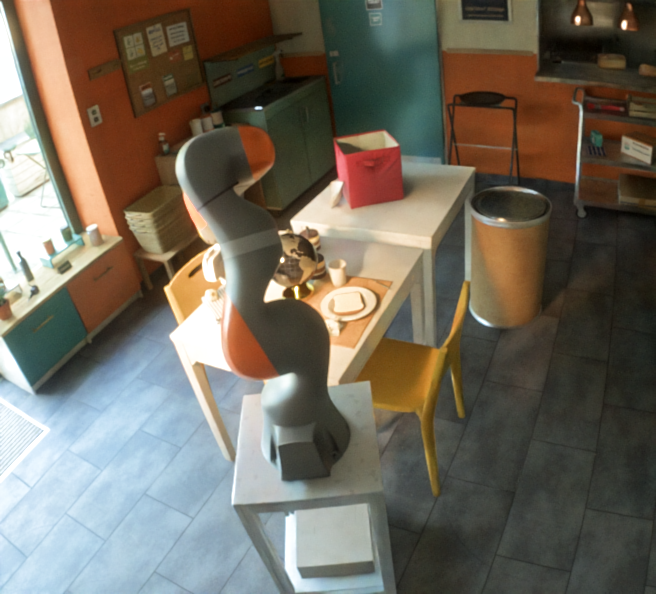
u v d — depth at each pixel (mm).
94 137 2993
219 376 2810
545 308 2934
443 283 3261
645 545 1673
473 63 3862
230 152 1081
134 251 3491
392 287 1978
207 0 3590
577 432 2194
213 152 1071
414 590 1721
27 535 2006
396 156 2434
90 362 3032
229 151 1080
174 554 1933
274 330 1117
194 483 2235
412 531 1931
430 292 2422
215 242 1547
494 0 3482
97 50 2840
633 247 3328
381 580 1632
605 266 3191
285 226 4149
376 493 1247
